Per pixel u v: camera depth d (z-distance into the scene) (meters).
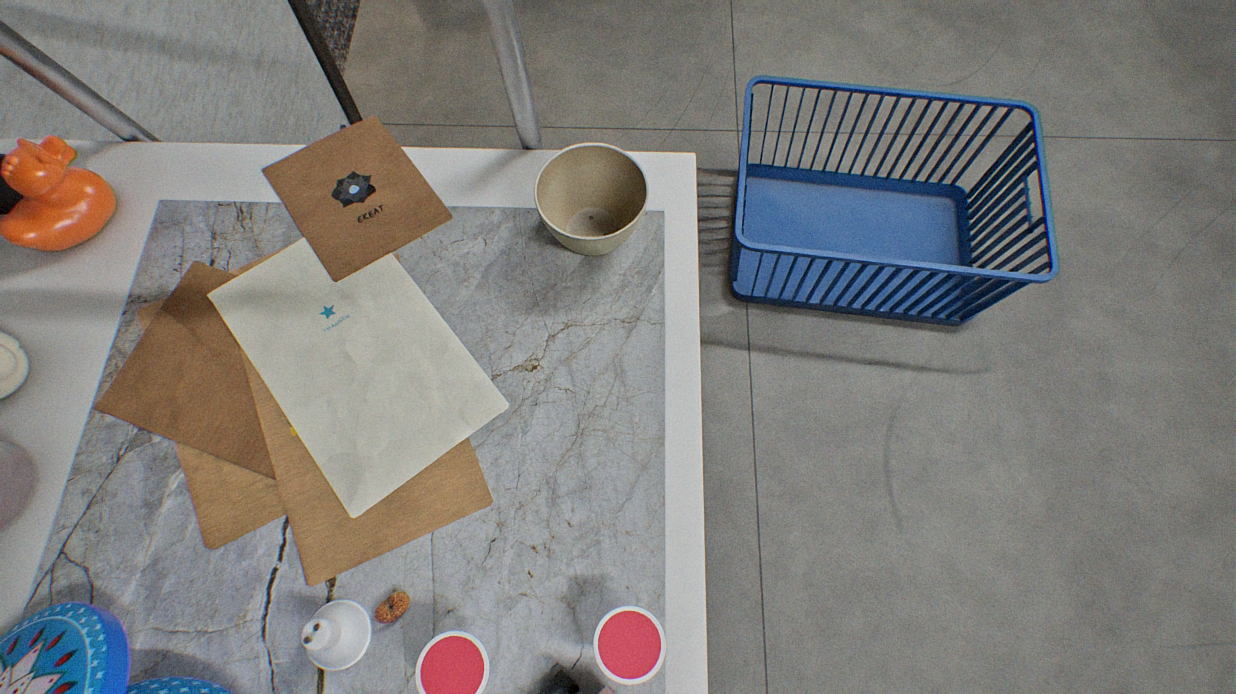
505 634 0.536
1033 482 1.486
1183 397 1.557
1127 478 1.488
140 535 0.567
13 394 0.616
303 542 0.562
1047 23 1.991
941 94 1.505
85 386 0.618
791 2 2.031
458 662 0.479
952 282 1.669
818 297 1.657
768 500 1.476
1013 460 1.505
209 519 0.569
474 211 0.684
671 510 0.572
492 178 0.700
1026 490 1.480
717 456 1.514
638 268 0.658
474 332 0.634
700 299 1.661
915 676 1.344
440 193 0.694
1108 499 1.471
